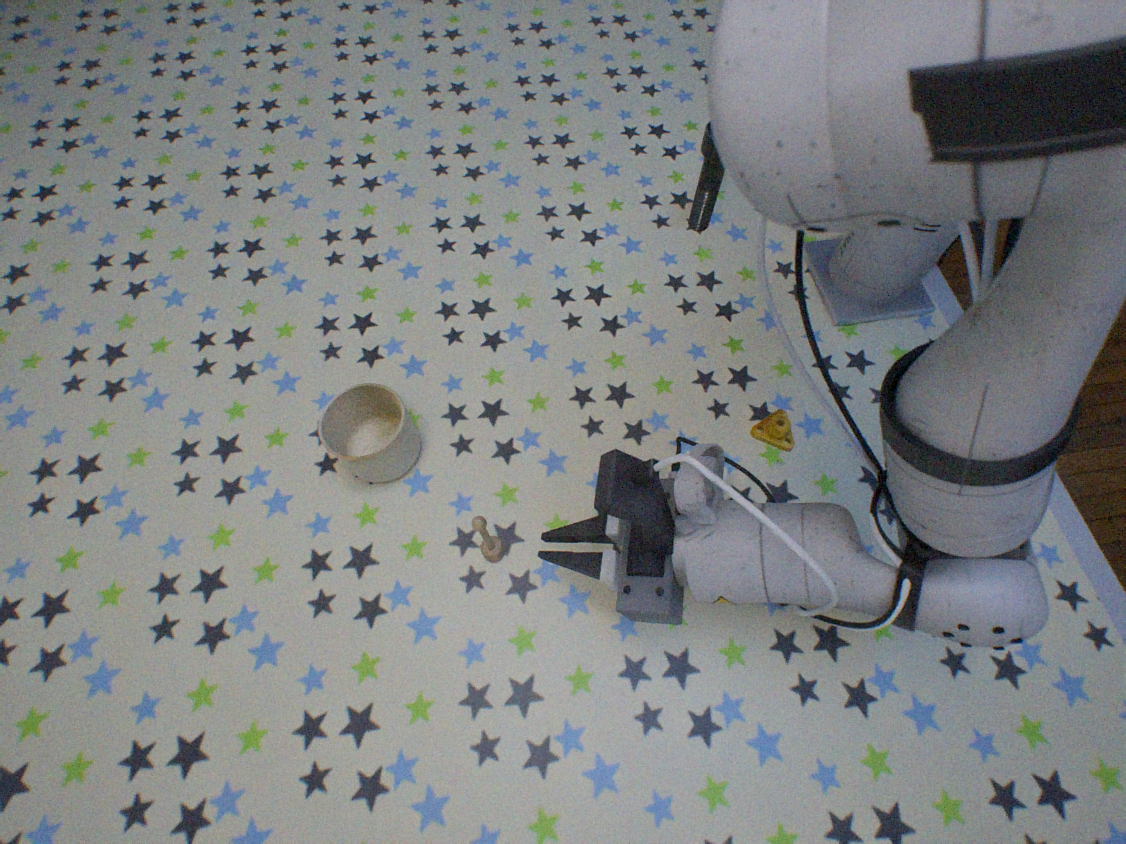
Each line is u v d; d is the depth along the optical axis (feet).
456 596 1.702
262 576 1.724
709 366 2.072
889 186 0.480
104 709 1.560
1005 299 0.626
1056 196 0.450
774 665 1.624
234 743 1.527
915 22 0.398
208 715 1.556
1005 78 0.377
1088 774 1.511
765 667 1.621
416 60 2.874
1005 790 1.493
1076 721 1.566
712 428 1.960
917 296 2.181
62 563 1.736
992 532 0.886
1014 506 0.836
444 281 2.239
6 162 2.519
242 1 3.096
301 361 2.068
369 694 1.582
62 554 1.749
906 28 0.403
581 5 3.105
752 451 1.922
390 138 2.610
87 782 1.484
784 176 0.513
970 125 0.409
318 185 2.471
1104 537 4.472
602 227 2.374
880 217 0.523
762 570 1.241
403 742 1.531
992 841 1.444
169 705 1.566
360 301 2.192
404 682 1.596
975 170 0.444
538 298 2.205
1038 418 0.677
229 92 2.749
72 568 1.730
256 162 2.532
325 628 1.659
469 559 1.752
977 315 0.687
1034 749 1.536
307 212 2.399
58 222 2.362
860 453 1.176
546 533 1.589
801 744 1.536
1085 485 4.666
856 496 1.854
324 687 1.589
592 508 1.828
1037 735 1.551
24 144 2.572
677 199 2.451
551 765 1.510
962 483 0.796
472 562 1.748
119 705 1.565
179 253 2.292
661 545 1.289
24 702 1.566
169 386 2.017
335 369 2.054
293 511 1.816
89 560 1.741
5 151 2.551
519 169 2.526
